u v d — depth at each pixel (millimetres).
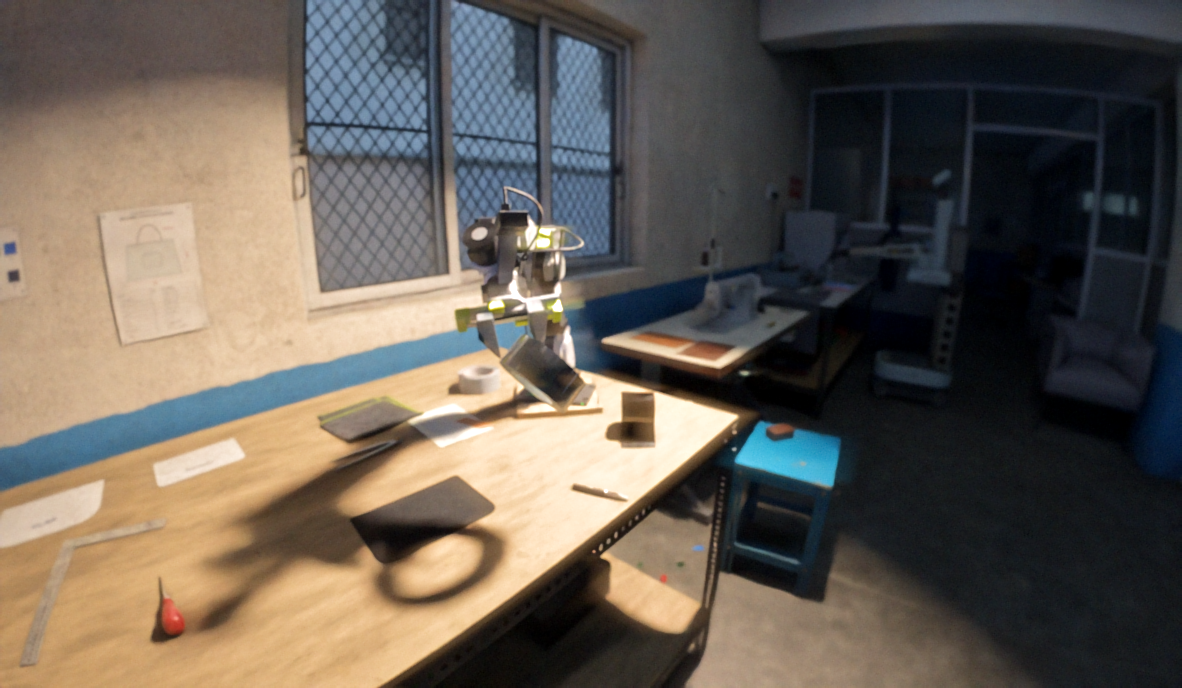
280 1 870
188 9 715
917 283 3779
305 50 1039
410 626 468
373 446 865
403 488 741
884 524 1776
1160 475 1700
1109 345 2336
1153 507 1486
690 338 1897
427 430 953
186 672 347
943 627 1214
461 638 469
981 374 3544
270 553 557
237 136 889
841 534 1742
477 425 977
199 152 831
